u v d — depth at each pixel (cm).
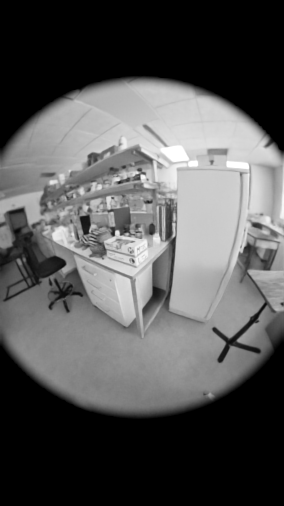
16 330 73.8
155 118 109.0
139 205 481.0
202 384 43.8
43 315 110.3
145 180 85.1
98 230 106.5
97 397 38.5
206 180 59.8
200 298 94.4
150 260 71.5
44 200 243.5
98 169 116.2
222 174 52.3
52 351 69.3
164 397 40.3
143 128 139.6
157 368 65.9
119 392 45.5
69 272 201.2
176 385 48.7
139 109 87.9
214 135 128.8
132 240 68.4
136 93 57.1
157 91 53.4
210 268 80.1
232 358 55.5
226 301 122.3
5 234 275.4
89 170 112.9
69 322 109.1
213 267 78.4
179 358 72.0
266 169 168.9
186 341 87.1
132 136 165.3
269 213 214.9
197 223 74.7
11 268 221.3
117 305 89.4
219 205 61.4
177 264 96.3
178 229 84.6
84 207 192.7
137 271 60.6
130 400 39.2
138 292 67.6
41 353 62.4
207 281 85.0
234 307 109.6
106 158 87.2
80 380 50.0
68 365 60.8
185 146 201.8
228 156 202.2
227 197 56.4
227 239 65.8
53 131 90.6
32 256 88.2
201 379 48.3
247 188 46.3
